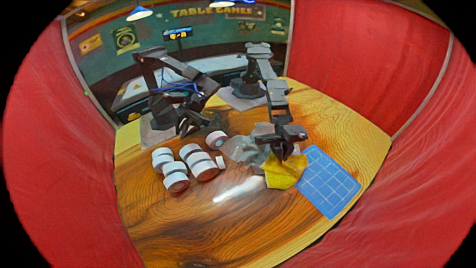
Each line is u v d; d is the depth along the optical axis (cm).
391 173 32.9
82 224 12.6
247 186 44.0
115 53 117.7
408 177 19.5
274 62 157.8
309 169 47.7
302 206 38.5
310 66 84.9
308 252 25.0
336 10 33.2
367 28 30.6
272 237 31.9
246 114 70.0
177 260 24.5
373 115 66.3
